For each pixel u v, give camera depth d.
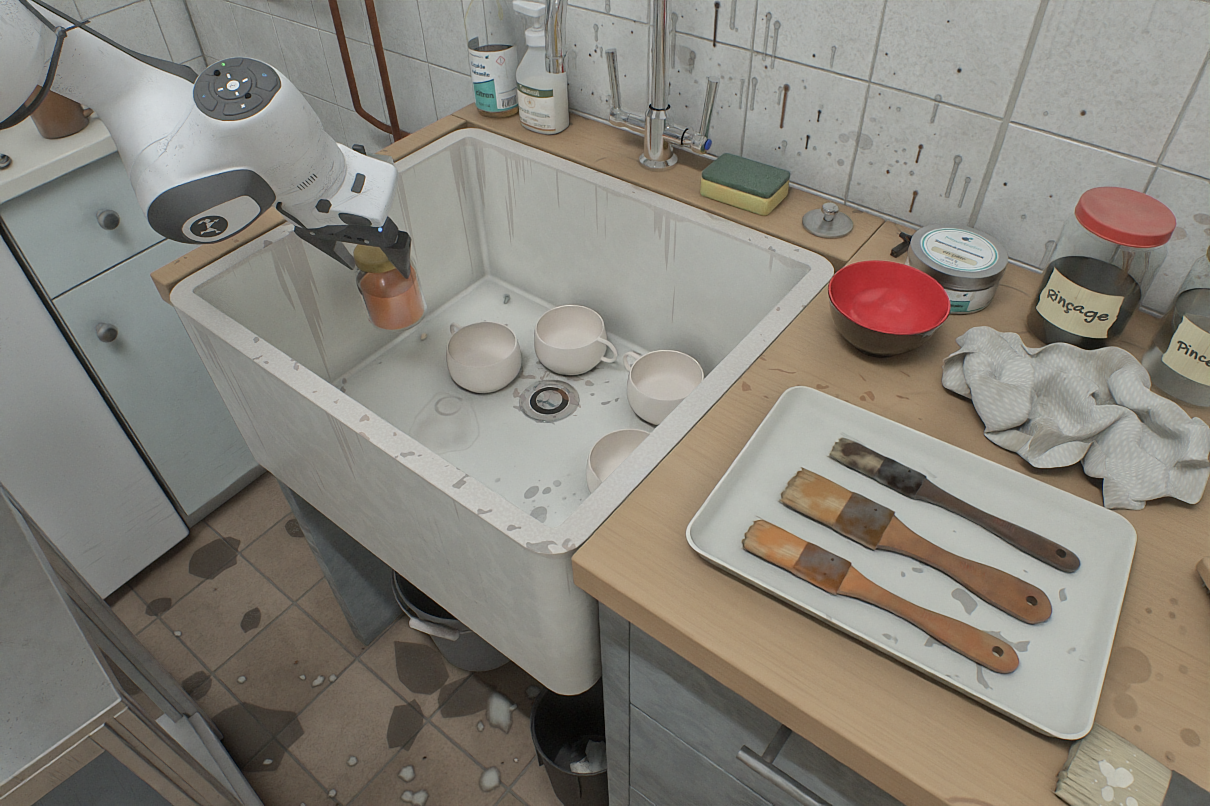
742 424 0.717
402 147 1.107
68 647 0.740
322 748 1.405
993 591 0.575
